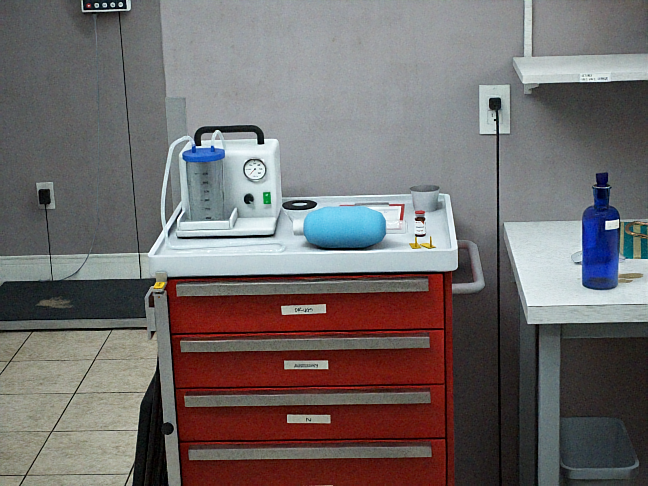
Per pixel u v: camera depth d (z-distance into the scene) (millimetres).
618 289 2642
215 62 3076
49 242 5647
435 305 2686
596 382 3246
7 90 5472
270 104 3096
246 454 2771
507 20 3014
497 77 3051
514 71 3046
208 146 2945
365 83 3071
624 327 2626
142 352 4896
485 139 3093
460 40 3032
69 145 5524
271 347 2702
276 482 2814
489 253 3169
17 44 5417
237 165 2894
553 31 3016
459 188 3129
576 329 2632
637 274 2725
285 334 2720
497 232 3055
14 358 4888
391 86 3070
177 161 3144
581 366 3237
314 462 2797
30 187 5583
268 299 2701
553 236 3016
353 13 3028
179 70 3085
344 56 3056
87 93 5458
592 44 3019
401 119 3090
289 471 2805
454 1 3009
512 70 3045
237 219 2911
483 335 3228
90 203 5589
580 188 3114
